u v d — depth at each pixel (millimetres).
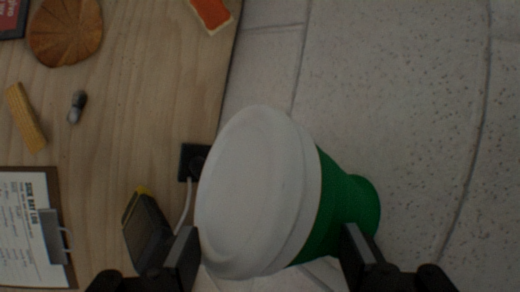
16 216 285
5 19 213
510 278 109
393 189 205
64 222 339
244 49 410
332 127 264
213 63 416
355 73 244
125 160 378
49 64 260
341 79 258
